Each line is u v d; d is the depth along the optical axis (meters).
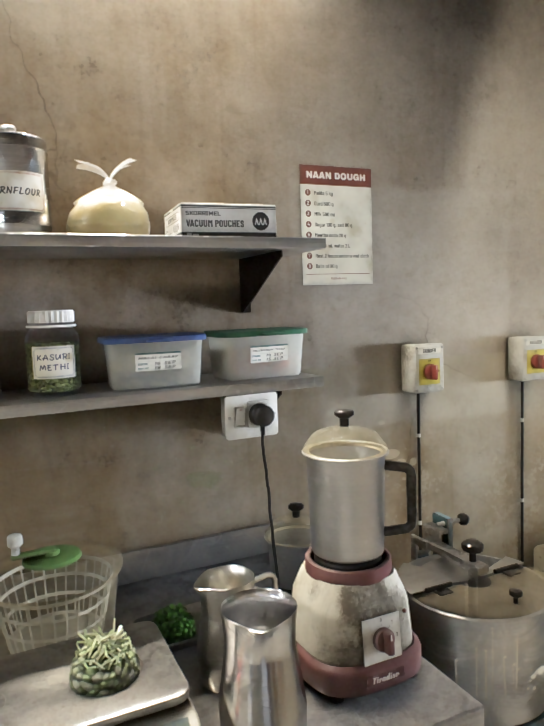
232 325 1.465
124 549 1.392
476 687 1.269
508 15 1.754
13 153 1.066
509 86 1.774
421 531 1.730
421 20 1.632
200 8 1.382
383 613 0.965
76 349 1.163
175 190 1.385
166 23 1.352
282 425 1.540
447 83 1.681
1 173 1.062
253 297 1.397
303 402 1.561
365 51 1.567
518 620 1.243
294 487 1.566
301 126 1.506
